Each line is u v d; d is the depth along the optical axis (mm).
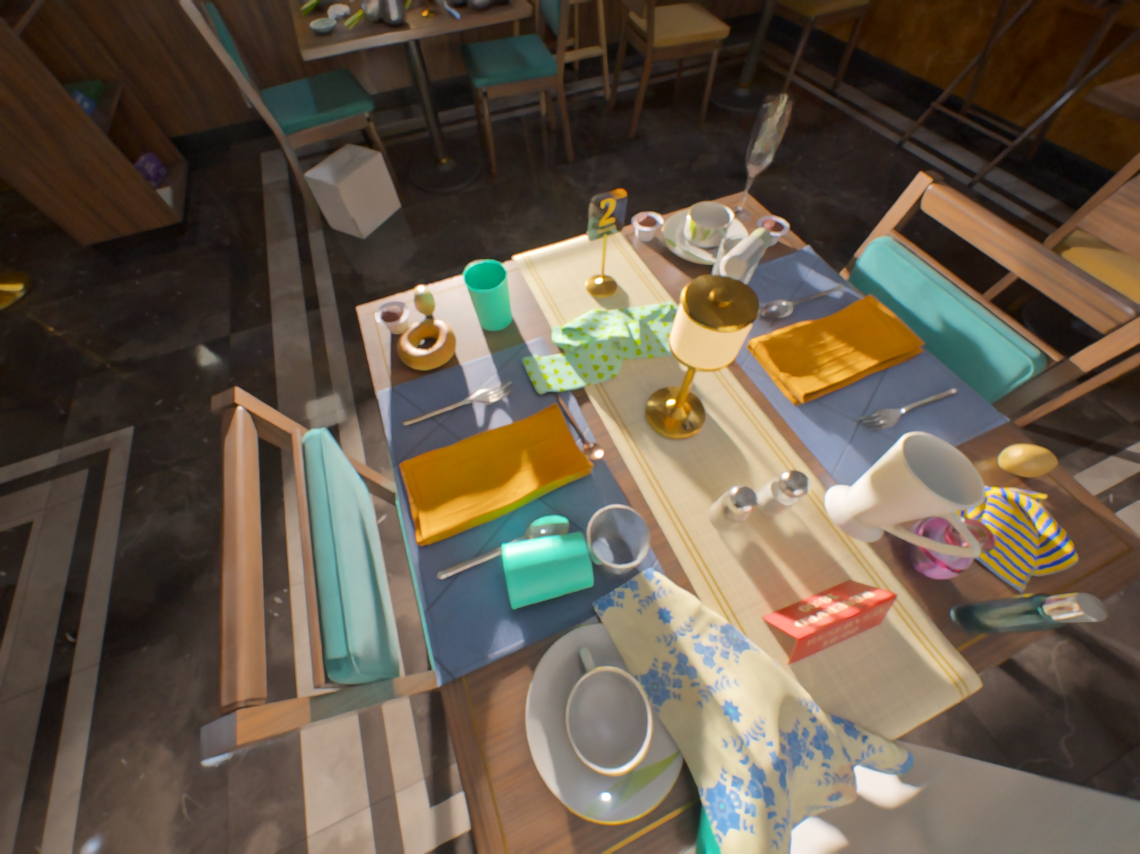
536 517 572
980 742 1012
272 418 594
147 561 1309
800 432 625
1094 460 1370
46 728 1093
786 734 409
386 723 1072
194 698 1115
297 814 988
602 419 649
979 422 621
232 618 406
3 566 1316
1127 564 517
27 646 1195
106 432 1563
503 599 519
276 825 979
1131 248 1081
